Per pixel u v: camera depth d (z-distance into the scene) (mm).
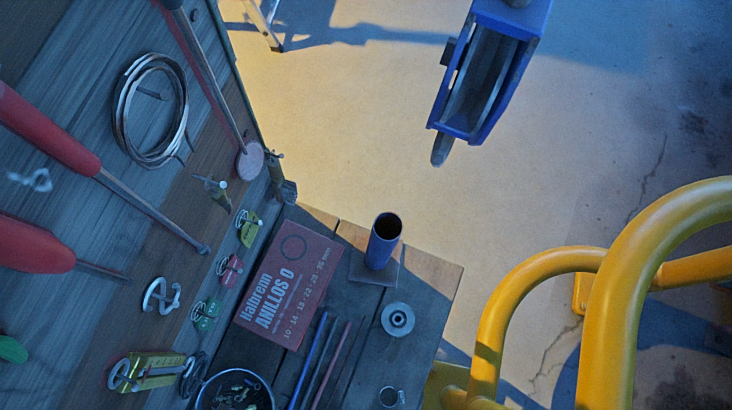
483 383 1333
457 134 247
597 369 739
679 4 2201
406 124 1975
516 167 1944
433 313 886
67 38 265
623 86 2068
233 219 674
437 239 1850
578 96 2045
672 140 2008
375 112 1983
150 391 604
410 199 1888
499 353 1361
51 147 265
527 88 2044
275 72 2015
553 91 2046
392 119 1978
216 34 428
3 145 251
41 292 326
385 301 888
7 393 329
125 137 329
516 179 1930
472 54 180
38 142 257
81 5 266
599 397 725
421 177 1915
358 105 1989
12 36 231
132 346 502
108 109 323
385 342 869
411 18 2115
